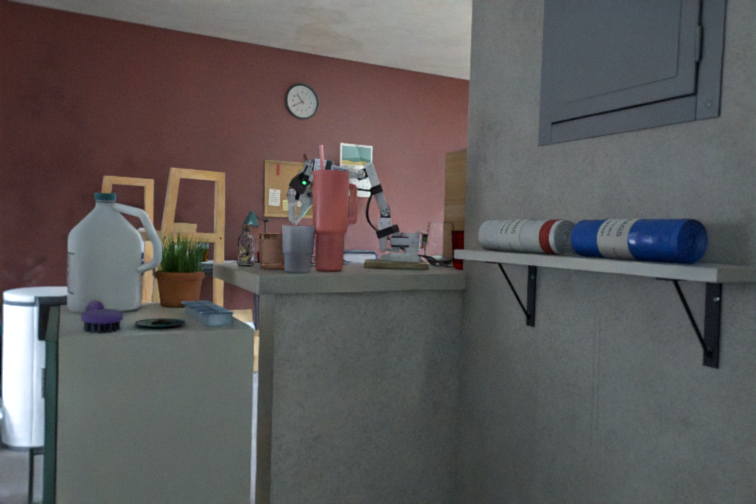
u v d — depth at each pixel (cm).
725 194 87.0
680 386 93.0
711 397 88.7
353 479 132.7
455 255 123.6
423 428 140.4
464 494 142.6
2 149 402.8
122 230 133.3
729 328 86.3
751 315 83.7
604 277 106.0
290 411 125.4
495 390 132.5
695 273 76.8
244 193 476.3
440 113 555.2
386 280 131.9
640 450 99.4
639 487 99.6
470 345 140.7
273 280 120.3
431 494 142.2
